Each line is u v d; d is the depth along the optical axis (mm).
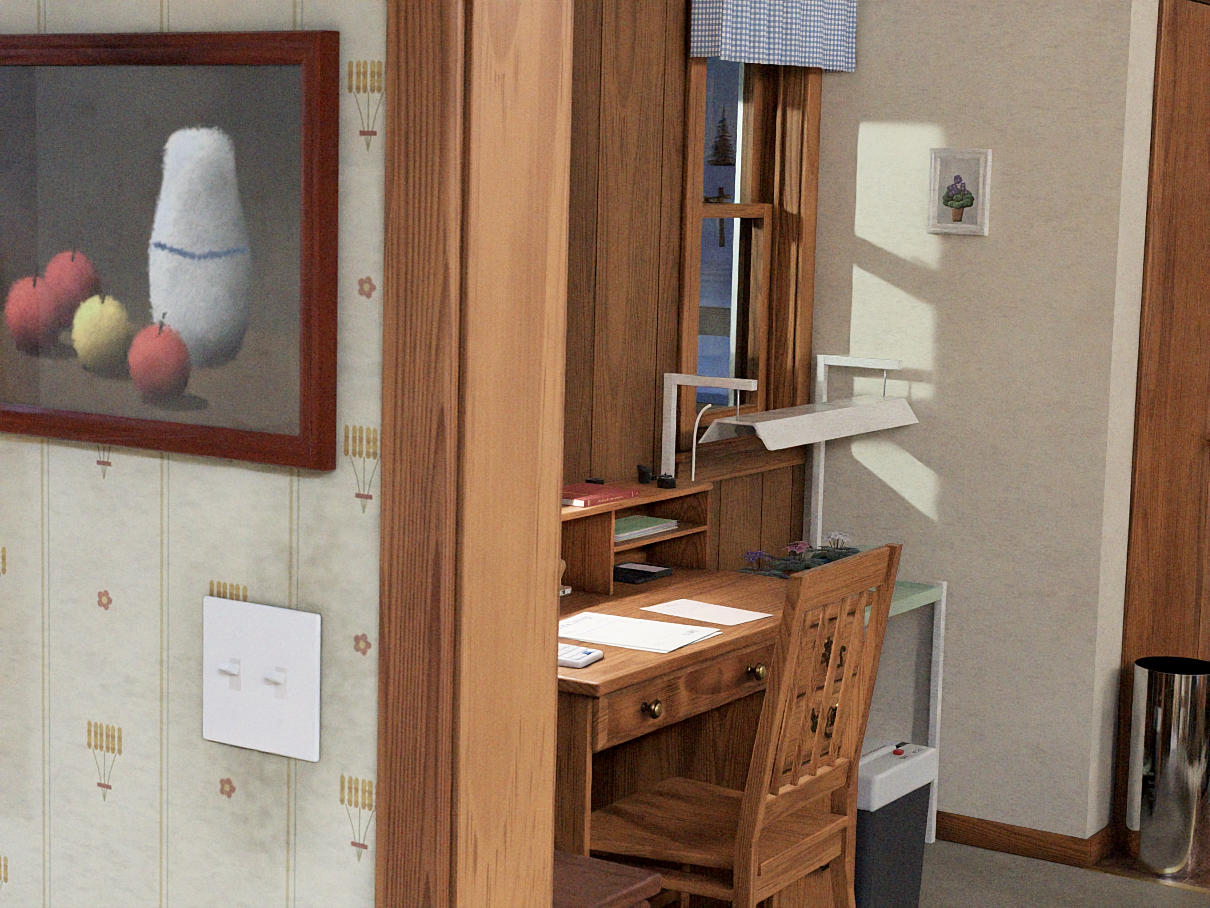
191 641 1749
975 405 5271
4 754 1878
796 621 3619
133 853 1806
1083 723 5198
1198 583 5779
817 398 5438
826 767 3943
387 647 1622
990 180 5197
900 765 4684
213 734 1738
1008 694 5294
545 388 1663
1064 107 5086
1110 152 5038
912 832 4777
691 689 3927
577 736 3697
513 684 1662
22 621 1851
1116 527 5209
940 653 5325
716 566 5195
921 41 5261
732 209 5237
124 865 1812
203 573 1735
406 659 1613
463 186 1566
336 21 1614
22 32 1788
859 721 3992
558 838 3737
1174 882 5128
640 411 4847
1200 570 5784
